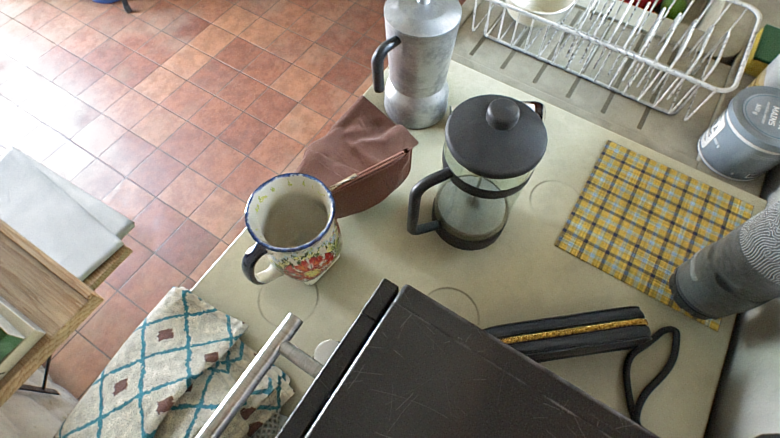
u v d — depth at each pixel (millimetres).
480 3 833
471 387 258
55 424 1044
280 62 1934
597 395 489
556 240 576
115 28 2030
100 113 1795
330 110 1811
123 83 1873
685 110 714
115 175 1658
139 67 1917
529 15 653
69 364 1340
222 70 1911
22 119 1778
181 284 1459
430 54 537
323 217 535
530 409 253
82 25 2037
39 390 1131
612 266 557
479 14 819
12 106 1809
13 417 961
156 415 414
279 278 550
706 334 520
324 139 642
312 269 482
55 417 1093
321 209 521
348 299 538
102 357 1349
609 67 757
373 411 252
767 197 636
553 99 715
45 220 1058
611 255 564
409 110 627
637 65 717
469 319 527
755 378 460
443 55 550
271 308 532
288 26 2041
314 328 521
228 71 1908
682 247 570
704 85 590
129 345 477
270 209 488
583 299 539
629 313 471
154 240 1534
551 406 253
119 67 1916
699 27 942
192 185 1639
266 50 1967
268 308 532
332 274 553
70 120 1777
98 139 1734
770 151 572
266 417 455
